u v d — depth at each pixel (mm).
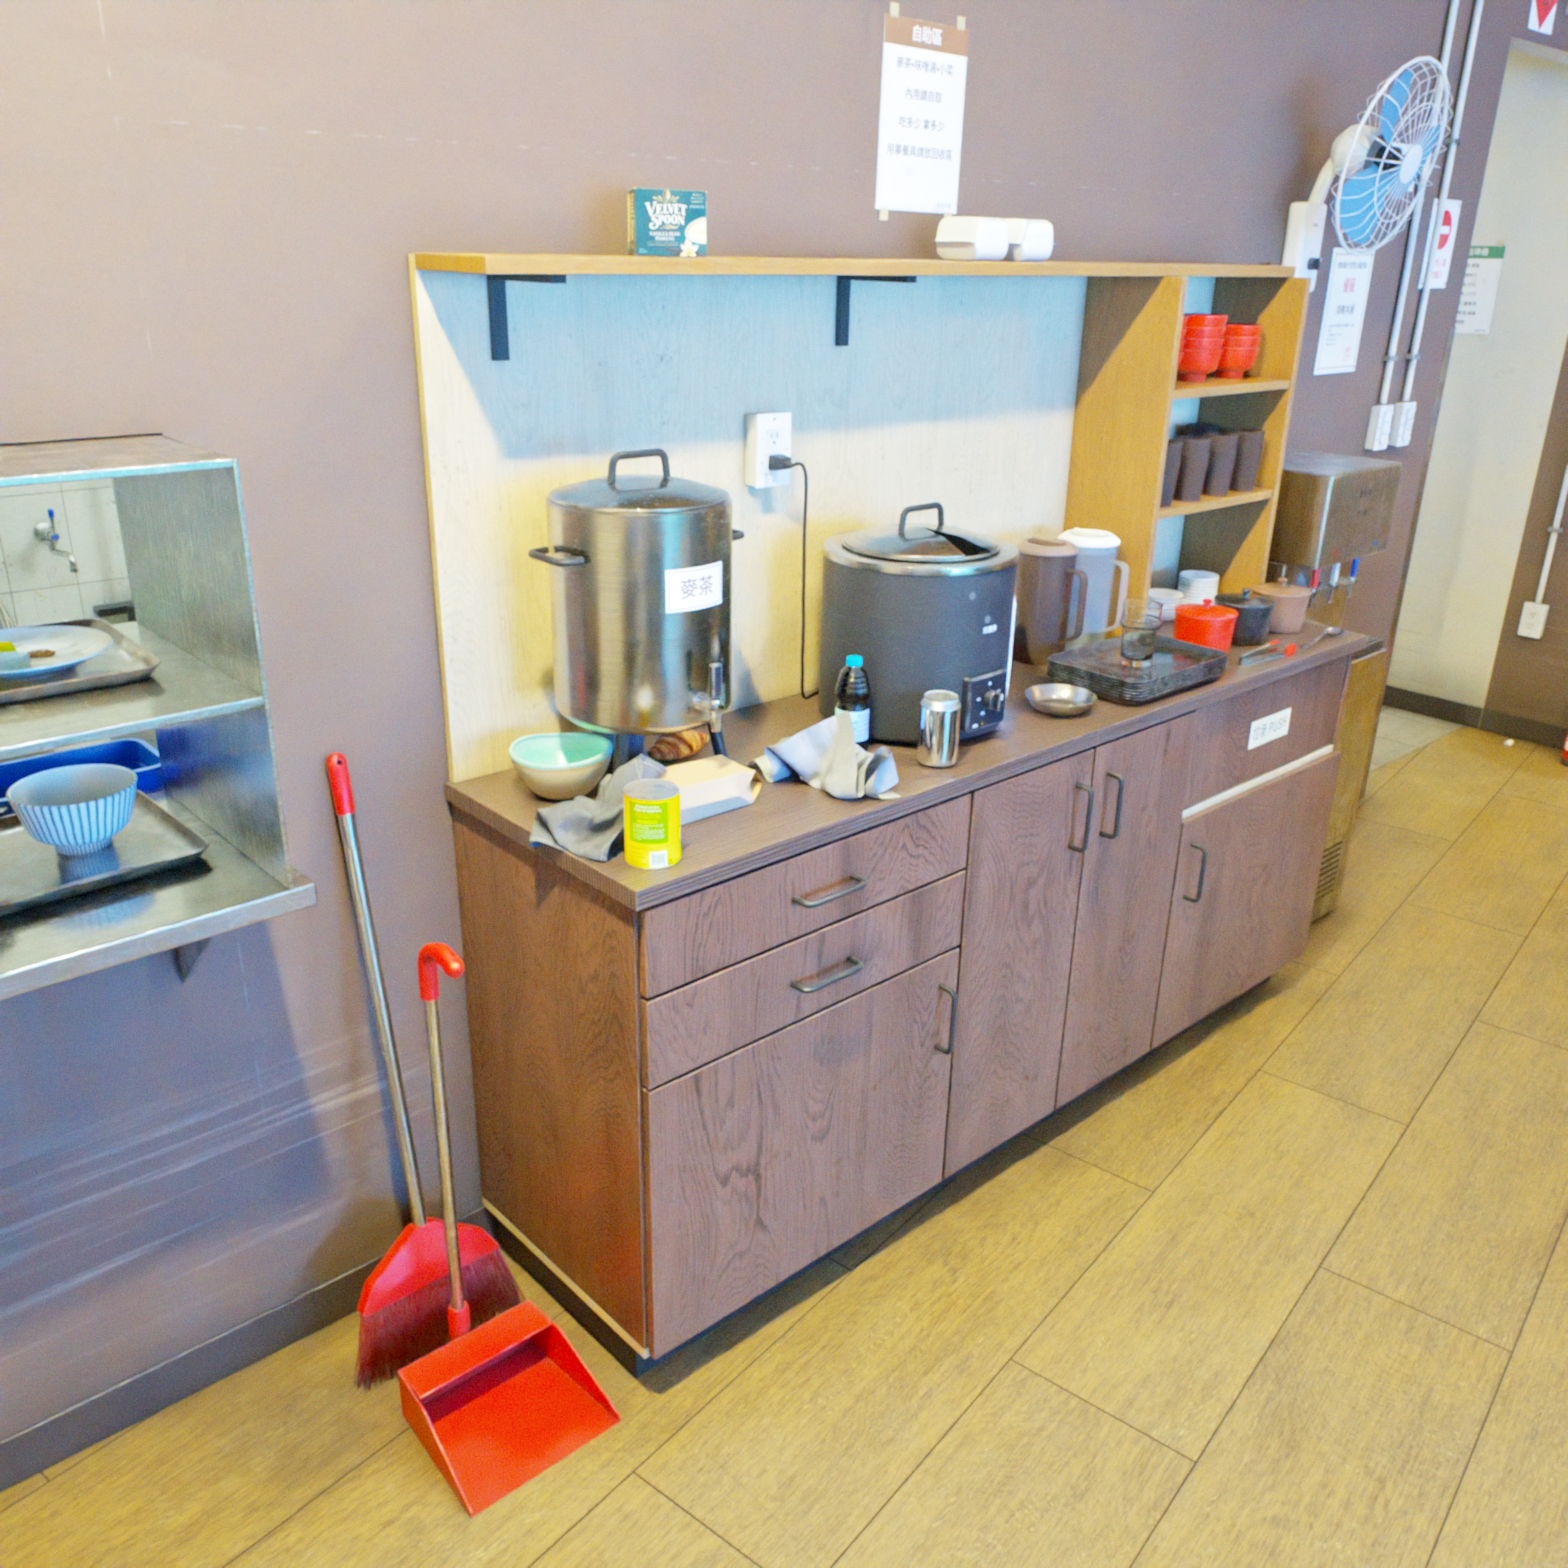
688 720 1978
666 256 1943
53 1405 1966
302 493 1821
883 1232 2497
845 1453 2039
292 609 1858
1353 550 3275
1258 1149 2753
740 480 2304
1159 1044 2929
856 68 2237
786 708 2466
